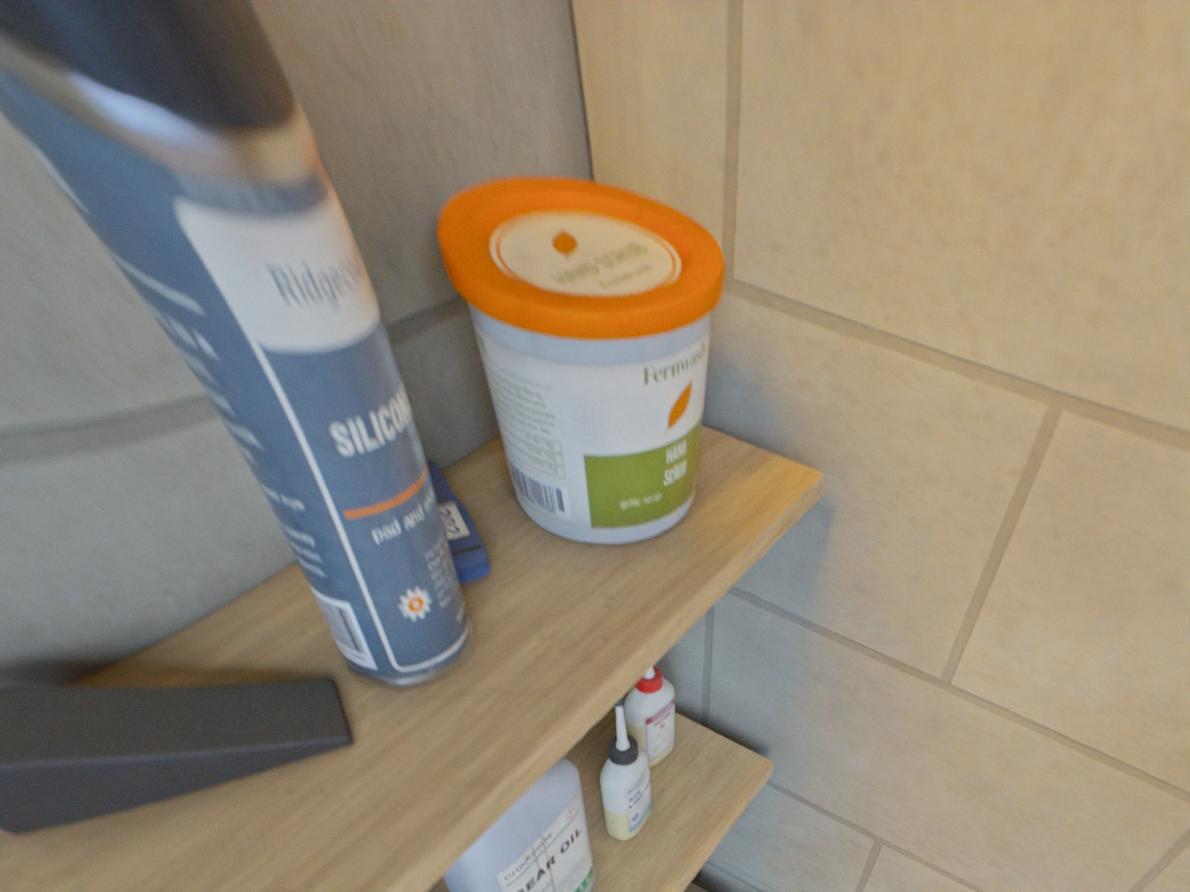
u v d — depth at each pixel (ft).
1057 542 1.608
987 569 1.735
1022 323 1.365
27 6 0.707
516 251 1.204
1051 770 2.048
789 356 1.620
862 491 1.758
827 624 2.091
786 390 1.678
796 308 1.543
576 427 1.255
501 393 1.270
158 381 1.121
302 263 0.794
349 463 0.925
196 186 0.747
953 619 1.874
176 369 1.131
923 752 2.245
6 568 1.088
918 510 1.720
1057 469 1.504
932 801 2.375
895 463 1.669
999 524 1.646
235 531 1.268
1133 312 1.286
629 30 1.436
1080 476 1.491
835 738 2.400
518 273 1.167
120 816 1.055
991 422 1.506
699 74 1.405
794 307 1.544
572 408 1.227
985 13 1.209
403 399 0.952
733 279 1.568
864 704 2.231
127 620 1.200
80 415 1.081
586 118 1.538
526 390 1.224
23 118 0.757
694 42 1.390
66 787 0.997
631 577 1.420
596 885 2.182
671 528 1.512
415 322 1.375
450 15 1.307
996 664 1.902
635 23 1.427
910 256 1.384
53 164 0.773
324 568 1.037
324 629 1.285
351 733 1.166
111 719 1.028
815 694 2.307
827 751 2.463
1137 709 1.787
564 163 1.522
